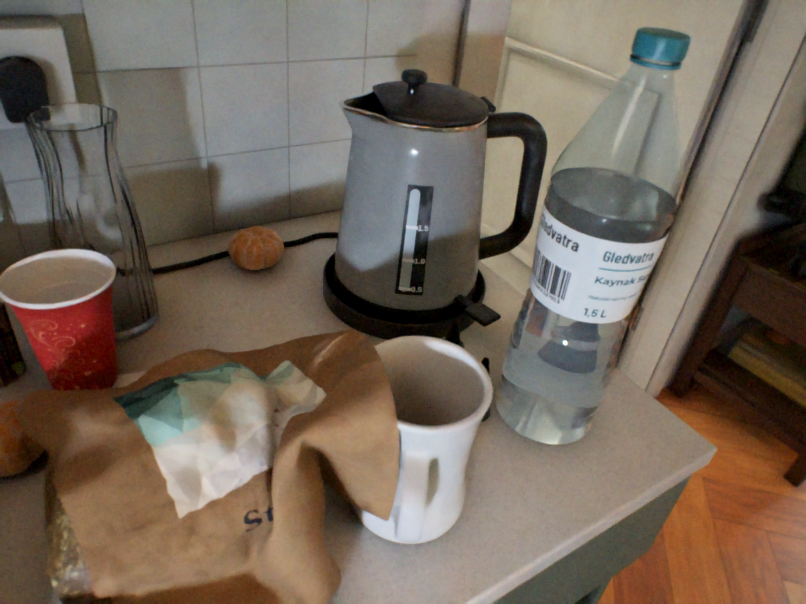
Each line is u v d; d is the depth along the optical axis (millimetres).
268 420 385
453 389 422
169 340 569
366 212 558
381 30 713
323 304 639
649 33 351
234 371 428
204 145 671
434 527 409
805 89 1377
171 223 699
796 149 1518
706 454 515
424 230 548
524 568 412
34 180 596
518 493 462
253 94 670
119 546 328
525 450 499
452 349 413
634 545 566
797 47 1267
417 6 722
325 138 750
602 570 550
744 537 1486
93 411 376
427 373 427
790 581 1399
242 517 348
